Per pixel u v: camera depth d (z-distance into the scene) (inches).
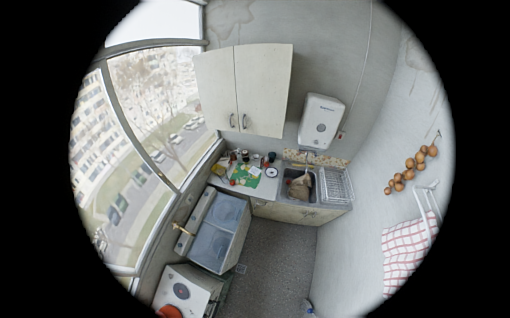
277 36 19.57
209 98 26.00
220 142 47.13
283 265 38.89
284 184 47.68
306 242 47.60
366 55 14.76
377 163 23.78
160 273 12.33
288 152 45.79
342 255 23.98
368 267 11.33
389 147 19.28
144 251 11.45
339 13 9.87
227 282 24.26
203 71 20.94
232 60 18.47
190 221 27.90
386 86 17.32
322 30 15.25
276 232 53.17
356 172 34.47
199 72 21.21
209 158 40.92
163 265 14.79
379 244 12.76
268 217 53.86
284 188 46.17
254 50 16.39
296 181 44.75
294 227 54.95
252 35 20.37
